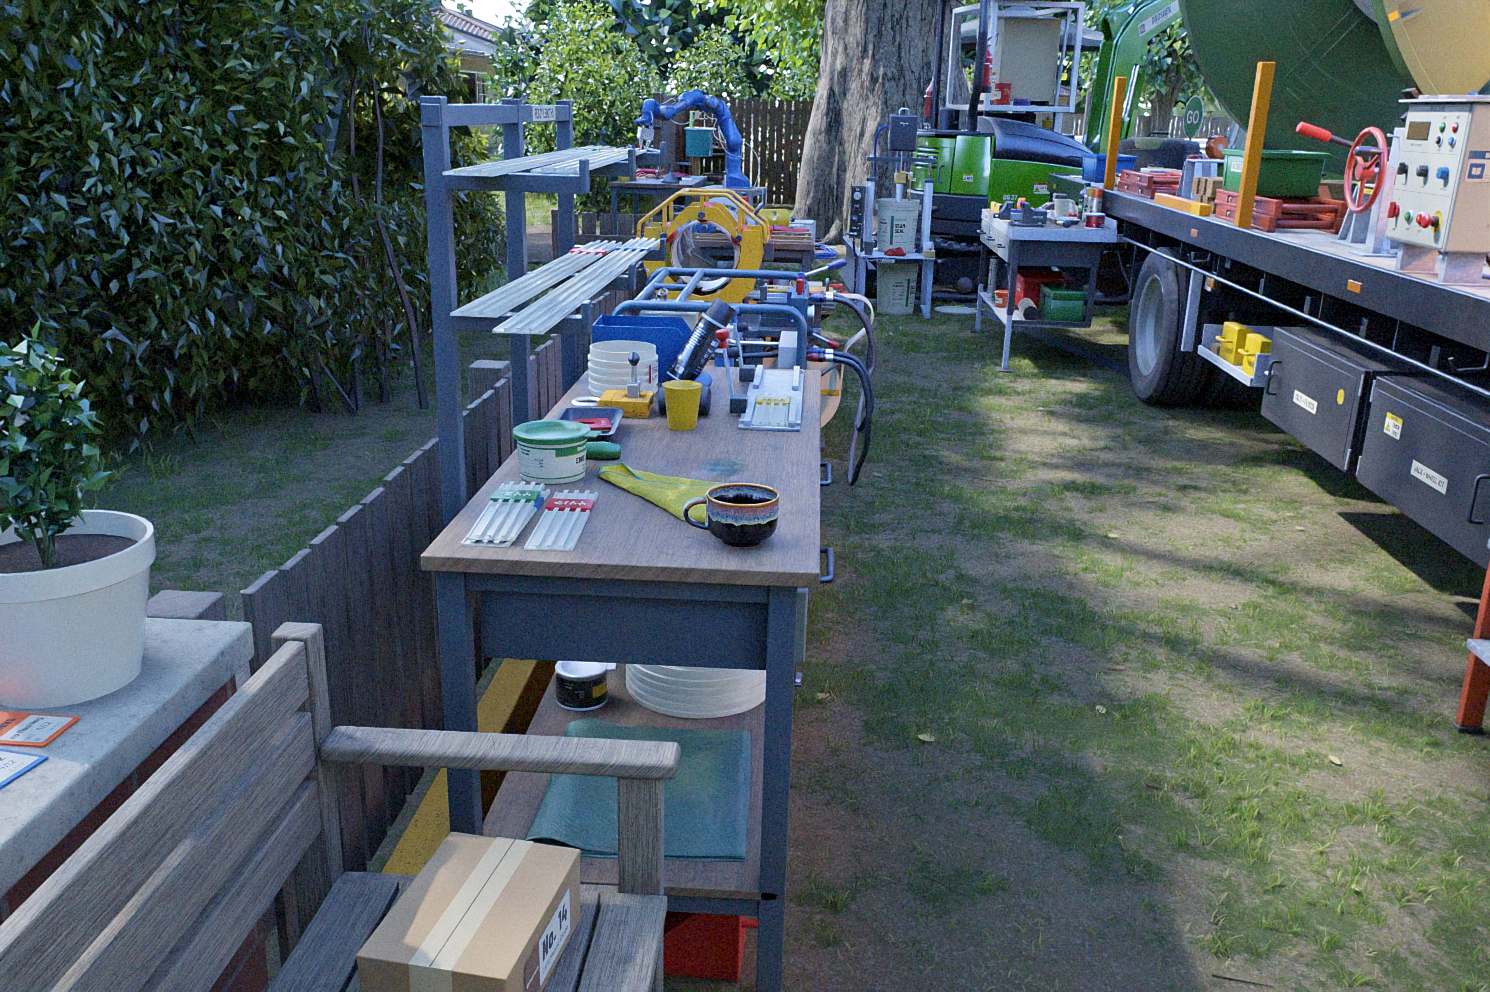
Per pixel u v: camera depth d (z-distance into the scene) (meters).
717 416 2.481
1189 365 5.902
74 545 1.458
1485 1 4.010
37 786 1.218
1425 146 3.396
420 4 6.216
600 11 16.355
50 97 4.635
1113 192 6.817
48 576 1.304
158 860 1.173
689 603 1.764
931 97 10.194
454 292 1.798
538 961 1.368
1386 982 2.100
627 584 1.721
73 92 4.665
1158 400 6.148
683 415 2.354
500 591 1.736
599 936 1.495
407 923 1.354
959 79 13.237
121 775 1.314
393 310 6.126
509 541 1.732
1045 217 6.815
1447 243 3.272
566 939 1.472
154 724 1.376
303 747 1.504
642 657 1.795
